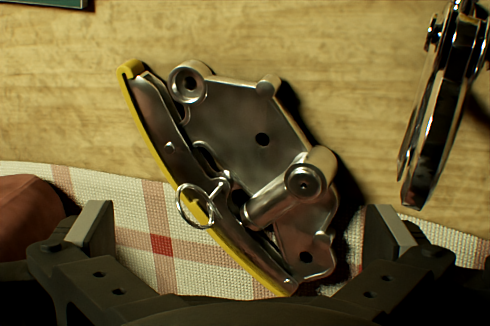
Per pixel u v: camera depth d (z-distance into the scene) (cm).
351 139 24.1
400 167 17.0
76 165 29.3
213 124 25.1
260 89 23.5
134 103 25.7
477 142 22.4
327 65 23.3
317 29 22.8
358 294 12.6
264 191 25.2
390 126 23.4
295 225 25.6
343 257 26.2
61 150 29.2
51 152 29.5
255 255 26.6
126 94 25.5
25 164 30.2
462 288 15.1
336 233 25.9
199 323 7.4
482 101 21.7
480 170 22.8
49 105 28.4
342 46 22.8
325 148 24.3
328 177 23.4
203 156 26.2
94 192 29.4
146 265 30.1
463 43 13.0
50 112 28.6
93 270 13.6
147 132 26.0
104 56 26.4
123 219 29.4
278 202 24.7
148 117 25.7
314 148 24.2
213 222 24.4
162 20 24.8
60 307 14.1
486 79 21.3
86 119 28.0
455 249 24.3
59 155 29.4
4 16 27.3
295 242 26.0
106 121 27.7
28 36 27.3
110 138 28.0
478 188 23.1
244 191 25.8
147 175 28.1
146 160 27.8
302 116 24.5
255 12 23.4
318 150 24.1
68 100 28.0
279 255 26.8
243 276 28.4
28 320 15.7
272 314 7.4
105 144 28.2
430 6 21.0
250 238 26.3
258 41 23.8
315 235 25.2
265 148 24.7
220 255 28.3
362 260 20.4
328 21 22.6
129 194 28.7
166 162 26.3
